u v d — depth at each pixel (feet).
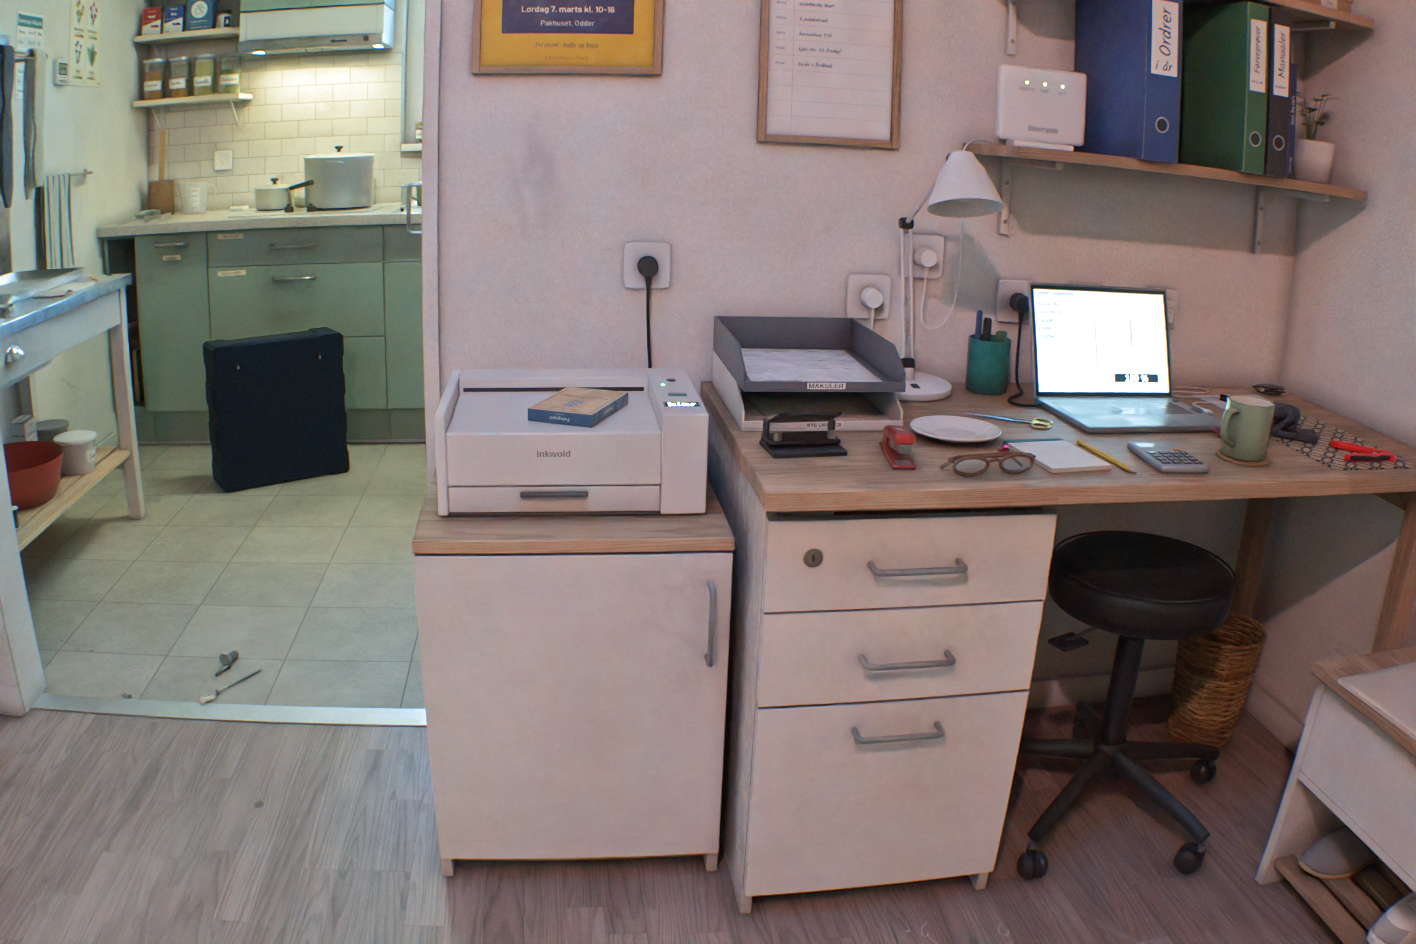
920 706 5.148
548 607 5.207
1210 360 7.093
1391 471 5.166
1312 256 6.732
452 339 6.459
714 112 6.271
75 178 11.523
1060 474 4.984
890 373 5.818
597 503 5.423
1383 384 6.028
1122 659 6.041
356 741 6.972
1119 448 5.454
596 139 6.236
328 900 5.344
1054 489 4.805
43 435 9.921
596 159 6.269
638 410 5.745
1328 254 6.545
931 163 6.500
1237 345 7.089
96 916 4.888
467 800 5.457
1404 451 5.584
